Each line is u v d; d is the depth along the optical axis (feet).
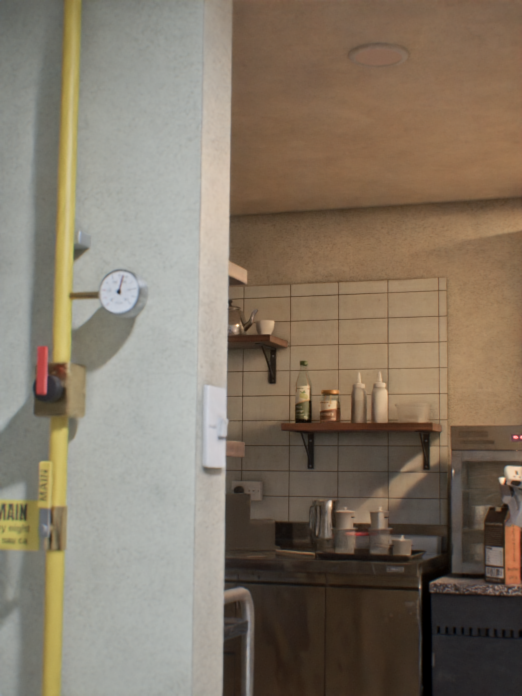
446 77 9.971
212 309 5.607
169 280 5.490
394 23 8.796
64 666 5.439
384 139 11.827
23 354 5.700
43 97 5.832
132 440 5.458
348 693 12.250
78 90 5.633
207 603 5.441
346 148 12.167
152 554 5.360
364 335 14.610
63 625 5.464
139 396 5.472
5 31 5.952
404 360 14.407
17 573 5.574
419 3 8.418
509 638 11.765
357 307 14.681
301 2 8.426
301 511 14.613
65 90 5.584
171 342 5.451
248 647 7.329
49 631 5.286
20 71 5.894
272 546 13.898
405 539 12.616
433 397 14.237
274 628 12.591
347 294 14.743
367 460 14.414
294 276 15.033
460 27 8.858
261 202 14.612
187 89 5.575
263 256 15.203
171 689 5.255
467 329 14.227
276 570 12.560
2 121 5.895
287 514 14.668
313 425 13.973
